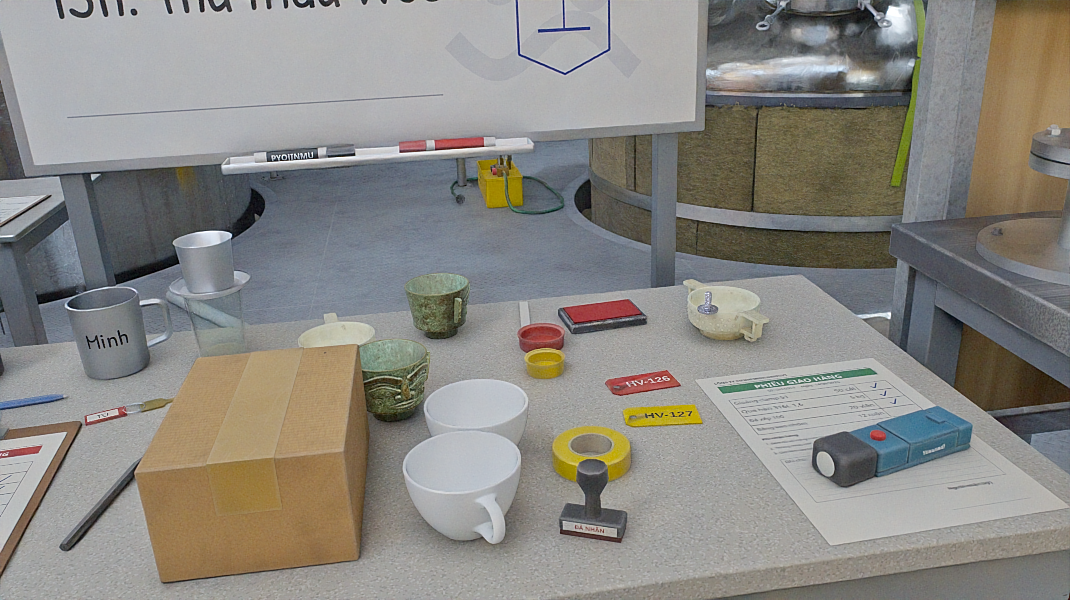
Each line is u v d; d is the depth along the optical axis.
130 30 1.071
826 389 0.916
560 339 1.032
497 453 0.736
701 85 1.204
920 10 3.467
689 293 1.110
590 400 0.915
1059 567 0.738
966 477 0.755
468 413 0.836
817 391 0.912
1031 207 1.206
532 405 0.910
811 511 0.718
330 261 3.806
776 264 3.620
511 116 1.179
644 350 1.026
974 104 1.114
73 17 1.056
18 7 1.044
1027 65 1.131
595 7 1.145
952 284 0.972
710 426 0.855
